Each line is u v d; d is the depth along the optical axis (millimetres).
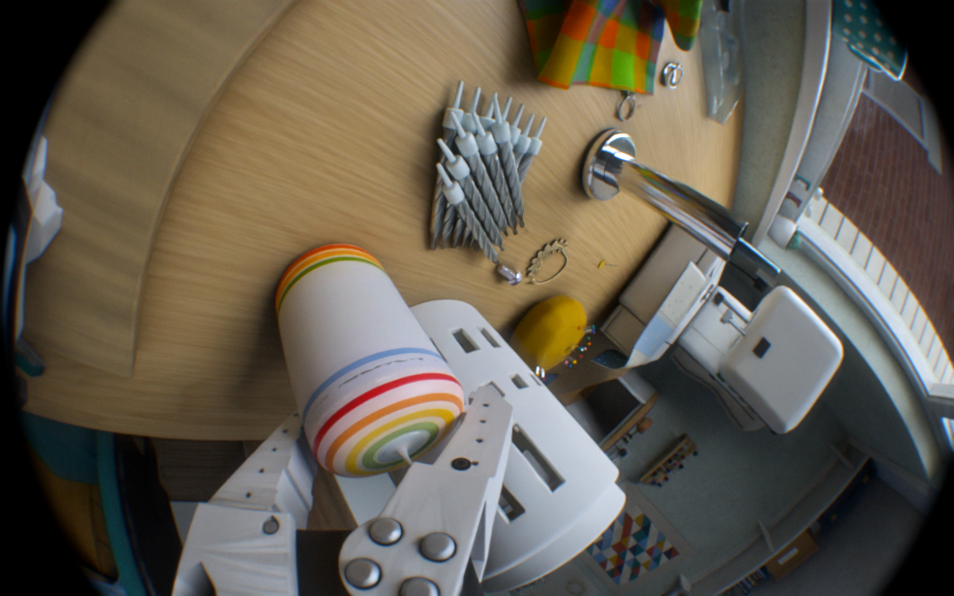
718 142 287
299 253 108
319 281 96
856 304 426
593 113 149
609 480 115
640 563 1410
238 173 72
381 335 84
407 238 138
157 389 84
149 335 72
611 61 125
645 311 333
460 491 54
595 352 488
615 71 130
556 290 259
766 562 749
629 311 353
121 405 67
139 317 63
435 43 83
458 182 122
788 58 147
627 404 1731
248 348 115
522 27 93
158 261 64
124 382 66
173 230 64
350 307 89
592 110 147
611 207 227
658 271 329
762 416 239
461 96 105
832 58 104
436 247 152
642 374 1737
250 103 60
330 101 78
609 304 373
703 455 1397
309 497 72
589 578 1593
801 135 214
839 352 179
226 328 101
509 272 191
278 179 84
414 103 96
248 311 105
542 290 245
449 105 105
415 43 79
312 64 65
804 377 205
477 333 165
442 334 156
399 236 134
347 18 60
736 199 575
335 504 707
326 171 94
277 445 71
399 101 93
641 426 1258
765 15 119
